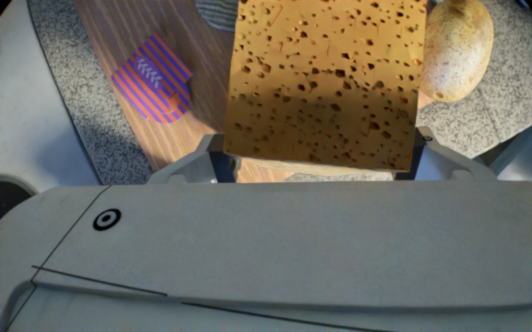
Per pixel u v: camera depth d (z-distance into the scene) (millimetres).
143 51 272
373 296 51
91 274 62
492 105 259
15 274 64
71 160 306
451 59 203
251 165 281
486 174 82
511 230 57
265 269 58
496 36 250
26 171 312
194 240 66
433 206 65
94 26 277
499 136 263
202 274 59
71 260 66
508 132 260
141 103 277
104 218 75
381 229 62
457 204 65
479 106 260
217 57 272
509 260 52
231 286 56
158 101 278
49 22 283
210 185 82
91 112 290
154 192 81
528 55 249
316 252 60
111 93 286
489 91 258
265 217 69
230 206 73
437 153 95
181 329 53
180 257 63
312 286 54
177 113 278
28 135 307
